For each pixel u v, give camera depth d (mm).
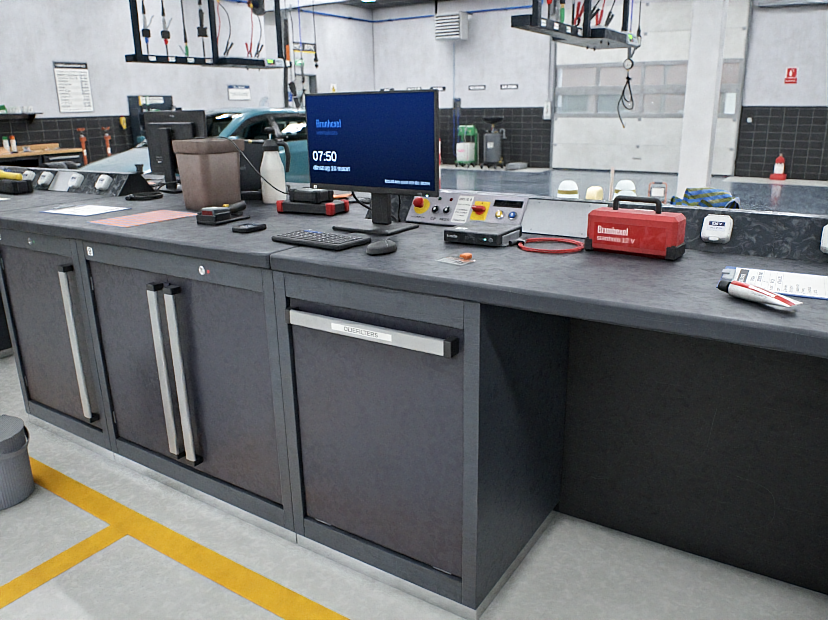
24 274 2765
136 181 3345
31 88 10088
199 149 2608
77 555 2148
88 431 2784
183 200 3076
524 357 1850
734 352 1888
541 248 1905
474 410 1653
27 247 2670
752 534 1993
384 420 1844
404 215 2386
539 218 2126
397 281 1664
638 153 14086
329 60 15729
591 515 2286
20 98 9973
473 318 1584
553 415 2138
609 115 14209
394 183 2131
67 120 10643
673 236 1715
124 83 11399
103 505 2428
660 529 2157
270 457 2165
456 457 1738
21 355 2976
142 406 2515
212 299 2118
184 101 12496
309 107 2255
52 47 10258
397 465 1862
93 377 2640
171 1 11919
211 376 2226
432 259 1788
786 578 1969
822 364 1769
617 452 2171
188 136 3294
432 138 2007
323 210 2550
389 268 1695
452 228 2012
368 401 1859
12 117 9918
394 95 2046
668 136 13667
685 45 13041
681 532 2119
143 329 2376
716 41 8476
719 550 2064
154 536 2247
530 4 14576
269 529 2263
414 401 1767
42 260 2651
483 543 1801
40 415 3002
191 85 12572
